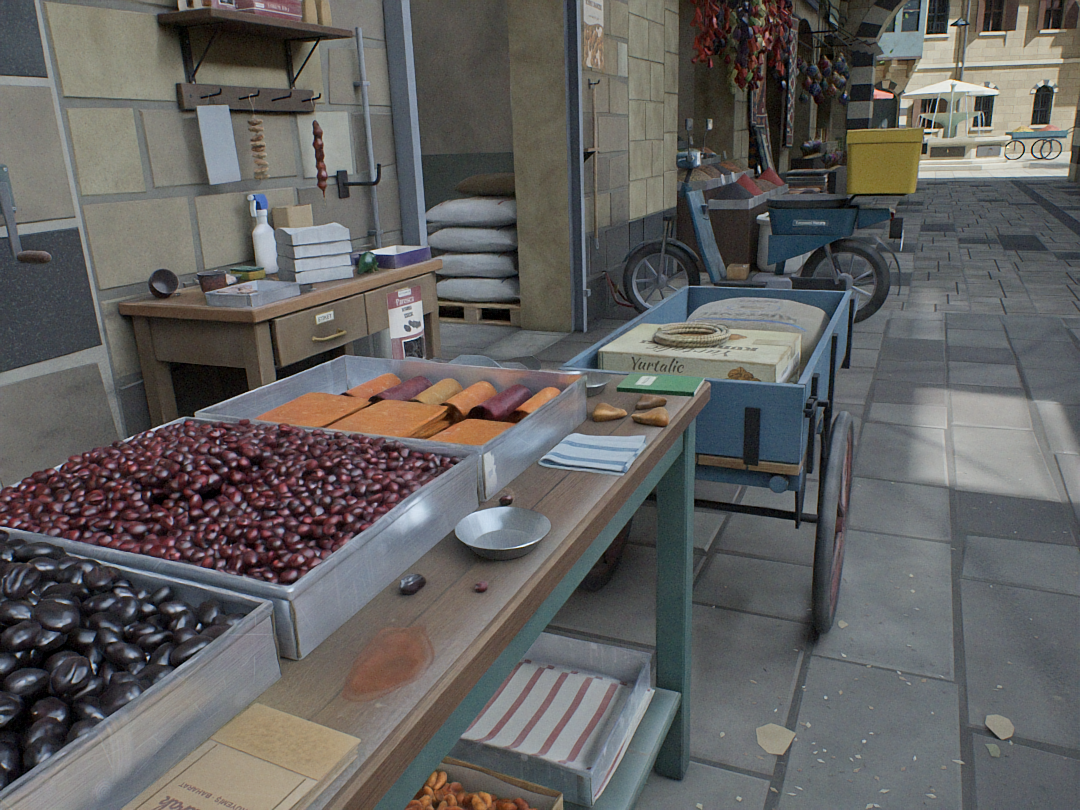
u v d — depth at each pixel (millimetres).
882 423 3592
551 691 1581
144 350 2378
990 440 3343
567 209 5223
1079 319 5302
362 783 576
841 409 3777
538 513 921
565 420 1209
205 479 846
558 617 2220
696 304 2725
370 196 3363
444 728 738
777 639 2089
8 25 2008
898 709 1823
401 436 1102
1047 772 1632
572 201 5247
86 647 634
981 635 2076
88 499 845
